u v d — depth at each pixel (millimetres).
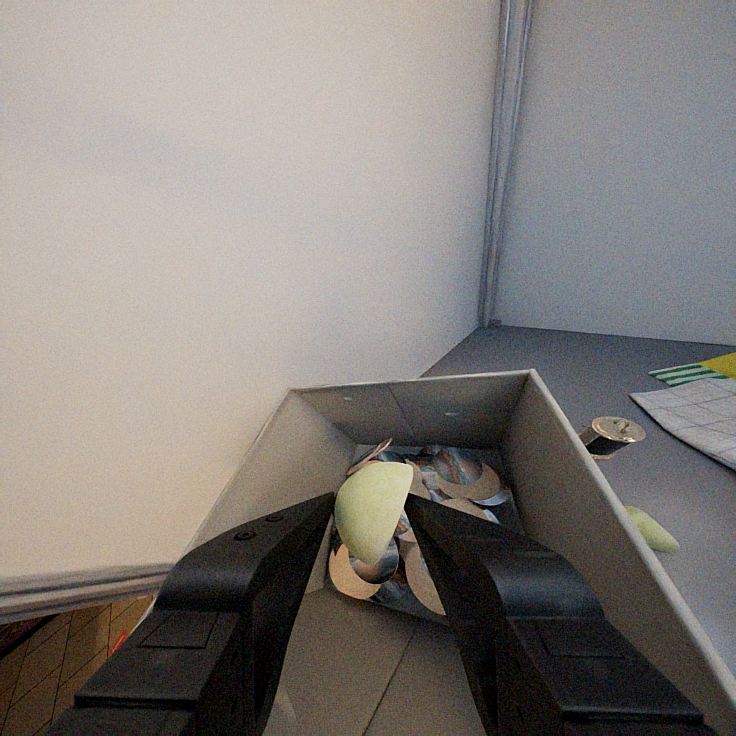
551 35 301
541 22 298
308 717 122
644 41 271
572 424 414
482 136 377
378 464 120
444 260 468
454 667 189
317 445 367
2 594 236
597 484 133
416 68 264
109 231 178
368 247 336
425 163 332
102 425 232
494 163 414
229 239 228
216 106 183
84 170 159
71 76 141
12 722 922
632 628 121
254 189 222
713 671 81
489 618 62
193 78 170
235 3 166
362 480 108
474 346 677
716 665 82
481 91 335
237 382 304
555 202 425
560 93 332
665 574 100
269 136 211
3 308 164
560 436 172
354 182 280
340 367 419
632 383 440
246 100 192
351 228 305
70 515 252
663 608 98
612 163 353
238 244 234
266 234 246
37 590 256
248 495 235
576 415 424
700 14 244
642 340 511
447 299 547
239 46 176
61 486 234
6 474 204
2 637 1048
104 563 303
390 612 280
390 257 372
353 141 258
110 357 212
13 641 1087
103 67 146
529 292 586
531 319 643
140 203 181
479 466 350
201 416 294
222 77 178
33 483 219
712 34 248
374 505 96
